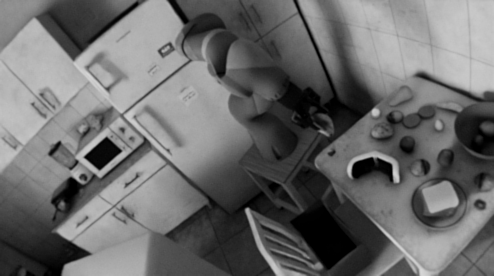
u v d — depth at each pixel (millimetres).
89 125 1810
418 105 1087
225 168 1875
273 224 1091
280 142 1425
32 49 1332
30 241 2222
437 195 756
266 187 1796
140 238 1155
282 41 1913
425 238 736
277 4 1762
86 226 1866
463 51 874
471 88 948
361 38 1469
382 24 1223
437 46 990
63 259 2481
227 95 1619
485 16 683
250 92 792
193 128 1636
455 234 689
